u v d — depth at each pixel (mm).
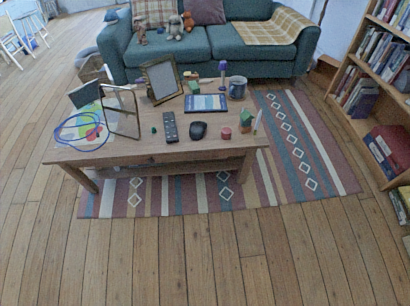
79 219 1031
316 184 1124
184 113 899
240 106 921
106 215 1044
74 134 845
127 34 1479
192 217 1039
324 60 1582
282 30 1437
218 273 865
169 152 773
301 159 1236
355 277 797
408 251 819
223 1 1548
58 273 846
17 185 1163
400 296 701
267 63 1477
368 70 1058
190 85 966
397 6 762
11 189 1143
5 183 1172
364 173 1157
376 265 817
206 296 803
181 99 962
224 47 1333
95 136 833
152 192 1127
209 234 982
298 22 1285
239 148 786
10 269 832
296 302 761
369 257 847
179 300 793
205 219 1031
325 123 1428
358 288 763
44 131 1470
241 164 994
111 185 1158
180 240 966
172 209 1064
